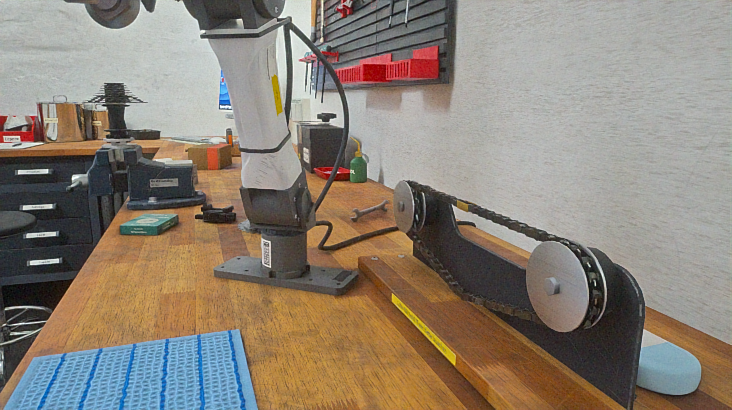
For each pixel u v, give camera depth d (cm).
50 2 269.4
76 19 277.1
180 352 48.9
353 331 54.2
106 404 40.6
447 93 112.2
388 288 62.5
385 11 136.4
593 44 70.8
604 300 36.4
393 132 143.7
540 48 81.6
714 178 55.2
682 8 57.7
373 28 145.9
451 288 56.3
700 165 56.7
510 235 92.1
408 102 132.8
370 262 71.5
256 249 83.2
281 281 66.5
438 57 110.4
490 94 96.0
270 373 45.8
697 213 57.3
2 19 267.2
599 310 36.4
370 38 148.8
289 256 66.7
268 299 62.6
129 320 56.4
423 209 65.0
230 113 327.3
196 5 50.9
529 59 84.4
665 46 60.1
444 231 64.6
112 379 44.2
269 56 55.2
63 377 44.5
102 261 76.5
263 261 68.1
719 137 54.5
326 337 52.8
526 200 87.1
